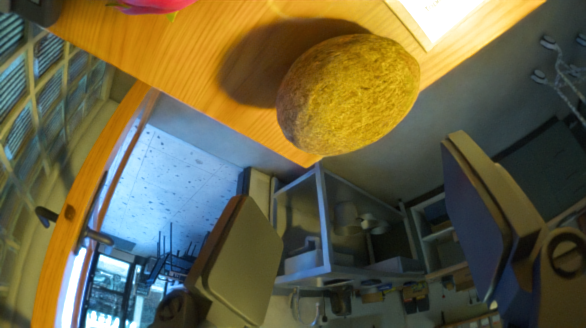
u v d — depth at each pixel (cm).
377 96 15.6
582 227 96.1
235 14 18.6
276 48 21.5
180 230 304.3
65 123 78.5
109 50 19.6
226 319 5.5
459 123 148.5
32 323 14.2
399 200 237.3
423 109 139.6
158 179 200.4
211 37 20.2
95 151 34.7
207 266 5.7
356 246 232.8
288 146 33.1
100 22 16.9
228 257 6.3
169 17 15.6
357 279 132.8
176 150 168.6
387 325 200.5
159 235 307.3
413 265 178.0
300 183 162.7
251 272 7.0
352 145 18.0
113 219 287.6
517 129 150.4
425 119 146.6
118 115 41.2
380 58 15.3
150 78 23.2
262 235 8.2
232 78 24.1
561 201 107.7
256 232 7.9
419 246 206.5
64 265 22.9
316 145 18.3
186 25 18.9
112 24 17.4
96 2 15.1
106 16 16.6
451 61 21.7
